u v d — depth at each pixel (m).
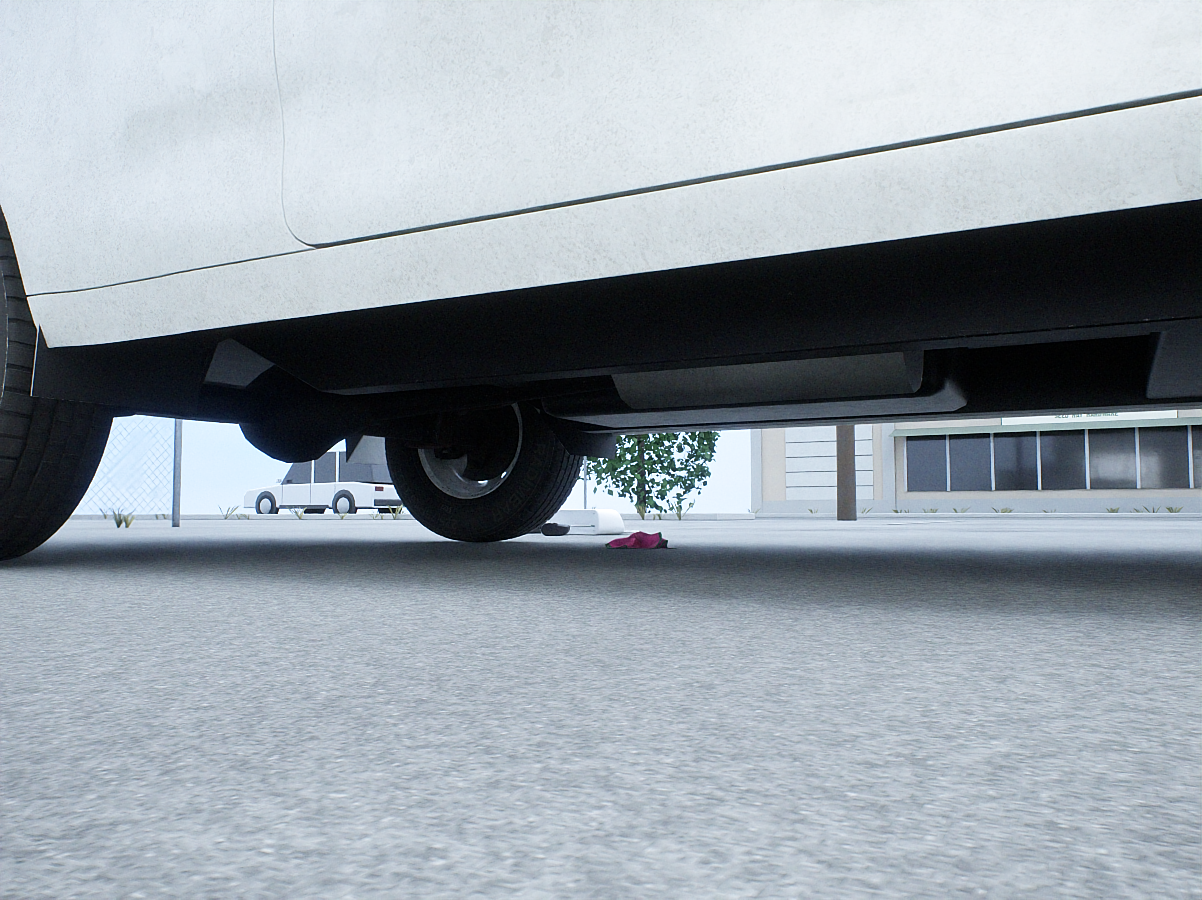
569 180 1.043
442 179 1.120
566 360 1.542
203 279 1.317
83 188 1.425
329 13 1.189
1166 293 1.151
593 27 1.028
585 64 1.038
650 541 2.631
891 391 1.522
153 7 1.347
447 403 2.291
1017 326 1.227
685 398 1.664
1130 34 0.793
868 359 1.471
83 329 1.461
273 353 1.854
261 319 1.295
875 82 0.890
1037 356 2.135
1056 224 1.212
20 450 1.590
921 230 0.897
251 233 1.264
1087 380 2.085
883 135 0.889
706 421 2.391
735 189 0.961
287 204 1.232
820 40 0.918
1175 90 0.780
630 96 1.011
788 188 0.937
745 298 1.403
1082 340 2.096
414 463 3.333
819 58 0.917
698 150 0.972
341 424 2.426
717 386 1.610
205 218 1.302
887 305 1.306
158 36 1.338
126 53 1.369
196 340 1.739
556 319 1.555
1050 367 2.121
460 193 1.108
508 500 3.122
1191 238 1.142
